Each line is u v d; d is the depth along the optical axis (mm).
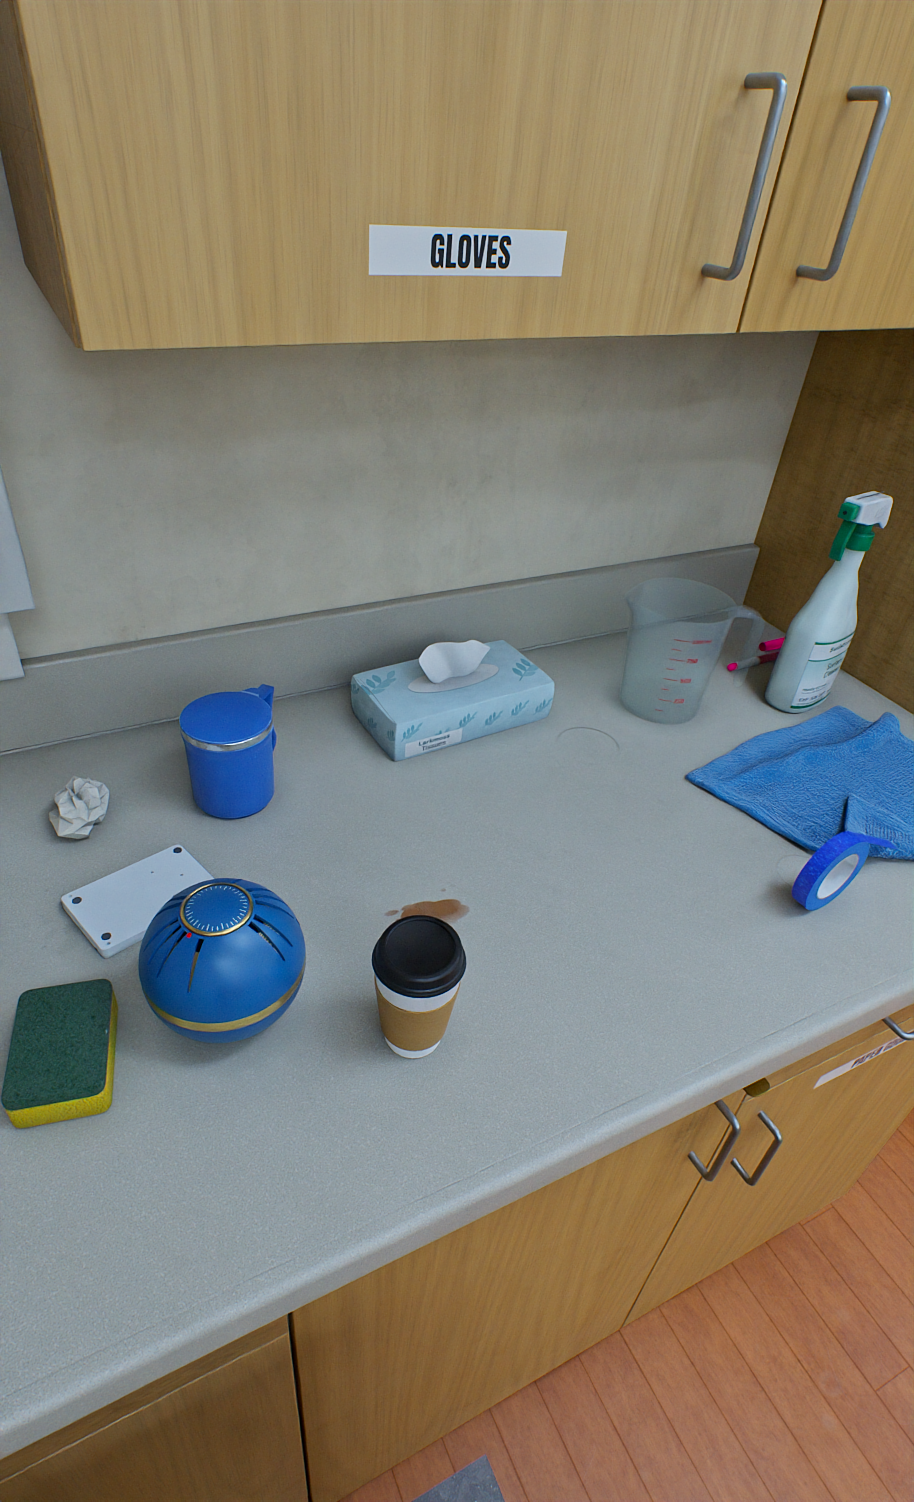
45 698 872
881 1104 1098
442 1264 707
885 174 593
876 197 601
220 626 935
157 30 380
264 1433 754
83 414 751
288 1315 664
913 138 586
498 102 458
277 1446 792
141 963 582
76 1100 560
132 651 885
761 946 736
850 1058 901
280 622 949
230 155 418
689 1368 1240
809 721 1027
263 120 416
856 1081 970
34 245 543
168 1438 656
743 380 1058
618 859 815
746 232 535
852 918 771
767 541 1219
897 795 920
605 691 1062
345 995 668
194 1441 686
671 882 794
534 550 1069
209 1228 522
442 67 437
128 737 922
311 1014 651
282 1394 716
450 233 486
